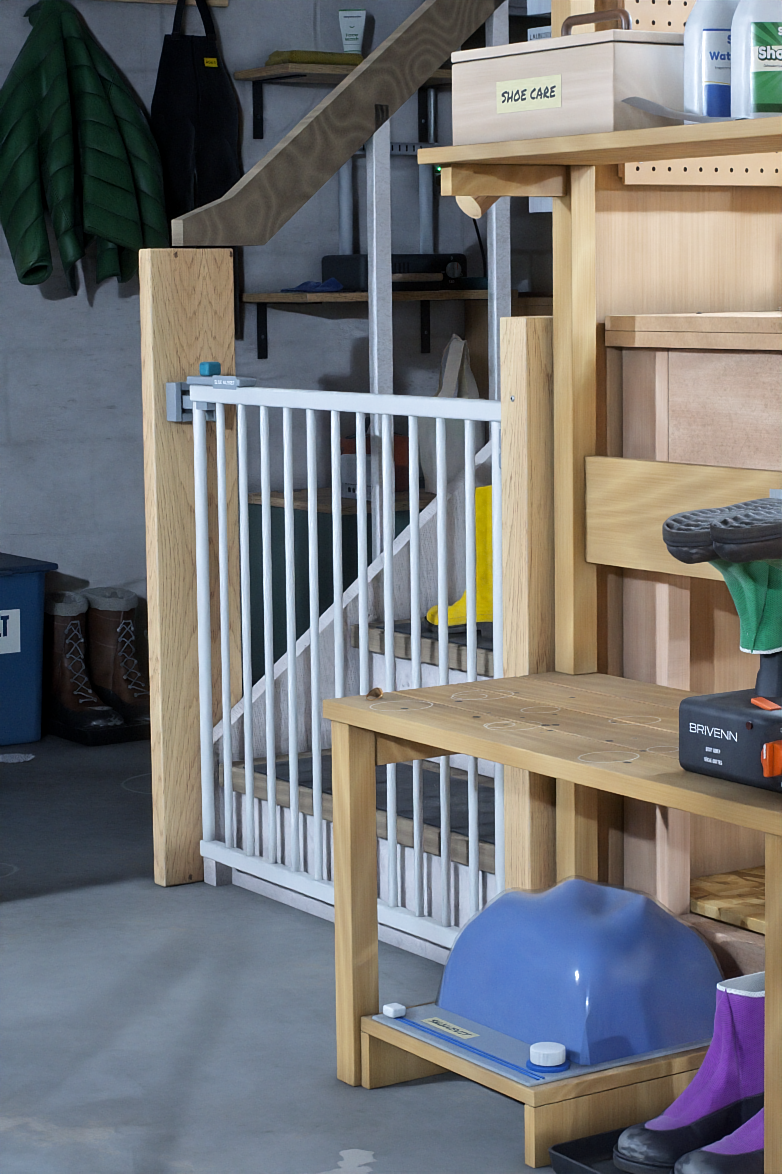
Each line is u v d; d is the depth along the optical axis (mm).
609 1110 2747
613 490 3036
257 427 5813
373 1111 2889
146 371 3887
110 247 5266
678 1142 2631
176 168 5548
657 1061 2784
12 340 5456
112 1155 2755
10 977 3468
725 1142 2591
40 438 5513
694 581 3250
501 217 4208
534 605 3117
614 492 3035
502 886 3260
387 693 2988
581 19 2845
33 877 4050
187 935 3677
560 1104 2708
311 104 5815
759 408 2939
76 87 5296
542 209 3099
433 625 3942
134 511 5657
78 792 4721
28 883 4010
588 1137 2710
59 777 4866
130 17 5541
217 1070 3047
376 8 5888
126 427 5627
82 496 5582
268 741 3739
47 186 5221
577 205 3040
